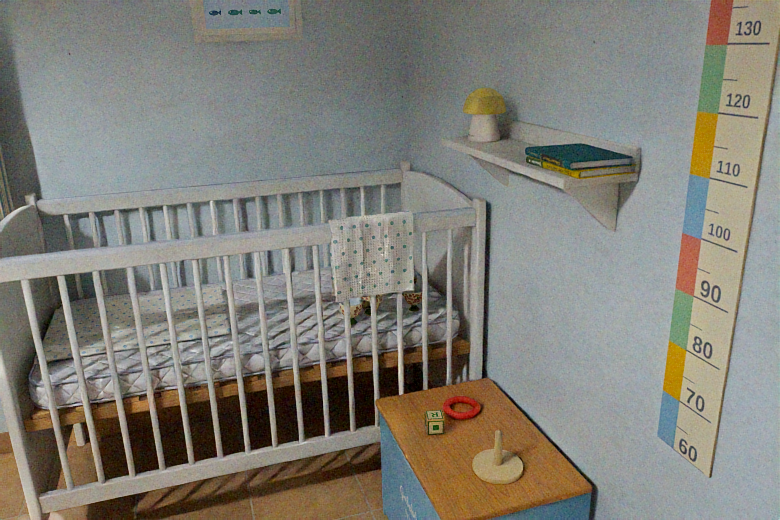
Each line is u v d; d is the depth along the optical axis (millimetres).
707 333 1049
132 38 1962
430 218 1716
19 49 1881
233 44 2055
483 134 1528
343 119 2236
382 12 2169
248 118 2137
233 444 2228
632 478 1302
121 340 1744
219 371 1690
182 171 2122
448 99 1958
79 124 1987
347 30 2151
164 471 1700
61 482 2058
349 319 1736
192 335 1765
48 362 1677
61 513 1920
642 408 1244
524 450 1532
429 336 1859
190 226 2145
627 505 1330
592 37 1252
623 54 1172
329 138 2240
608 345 1325
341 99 2213
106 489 1661
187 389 1693
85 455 2191
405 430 1623
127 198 2054
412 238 1707
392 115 2285
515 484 1417
